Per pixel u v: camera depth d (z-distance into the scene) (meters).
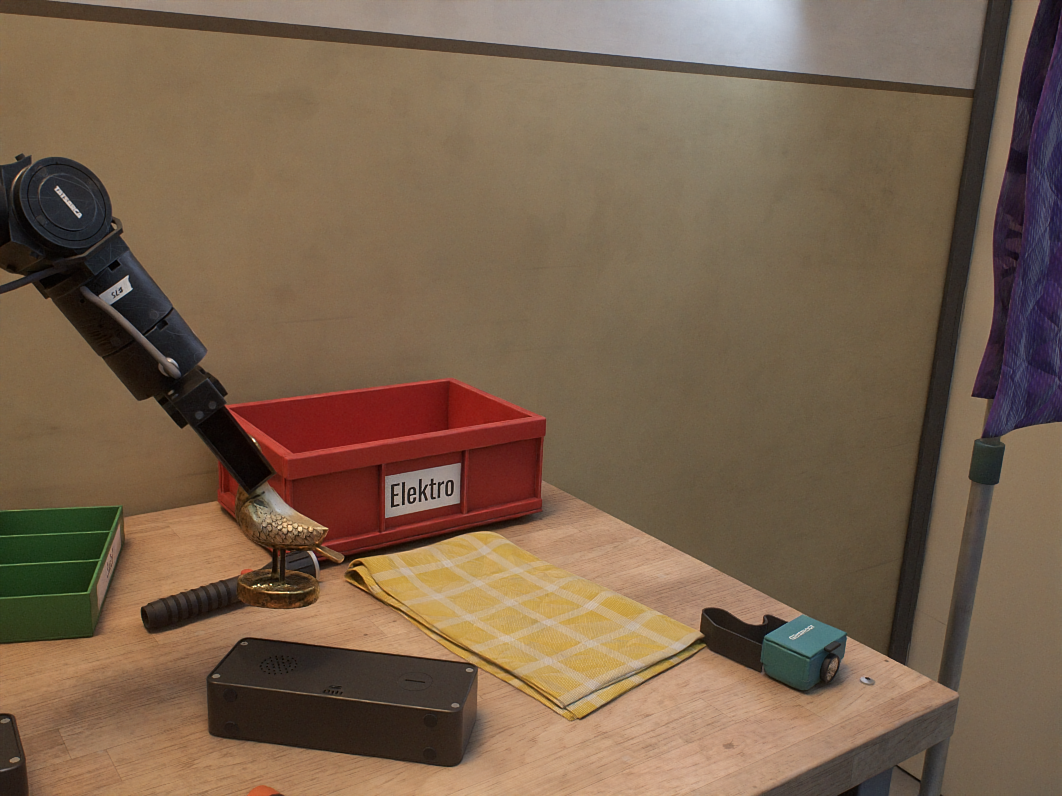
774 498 1.778
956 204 1.879
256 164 1.110
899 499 2.008
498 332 1.351
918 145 1.772
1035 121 0.998
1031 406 1.125
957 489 2.010
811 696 0.818
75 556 0.967
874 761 0.778
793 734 0.766
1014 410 1.115
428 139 1.223
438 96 1.217
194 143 1.067
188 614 0.883
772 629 0.896
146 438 1.113
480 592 0.958
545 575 0.995
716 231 1.539
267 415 1.133
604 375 1.478
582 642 0.875
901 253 1.818
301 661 0.753
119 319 0.631
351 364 1.236
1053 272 1.083
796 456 1.785
